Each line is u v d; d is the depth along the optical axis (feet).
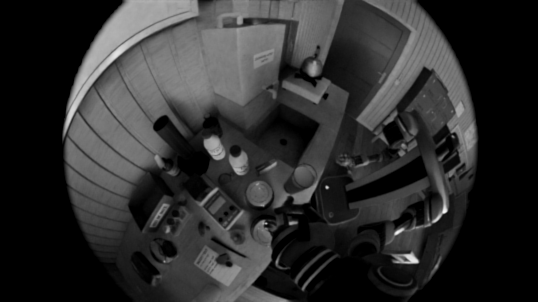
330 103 2.354
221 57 0.967
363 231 0.741
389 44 2.348
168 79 0.886
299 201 1.363
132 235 0.736
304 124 2.250
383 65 3.330
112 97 0.384
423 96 2.094
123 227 0.692
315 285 0.201
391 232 0.676
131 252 0.550
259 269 0.933
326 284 0.186
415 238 2.528
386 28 1.839
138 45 0.359
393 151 1.891
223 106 1.650
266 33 0.917
